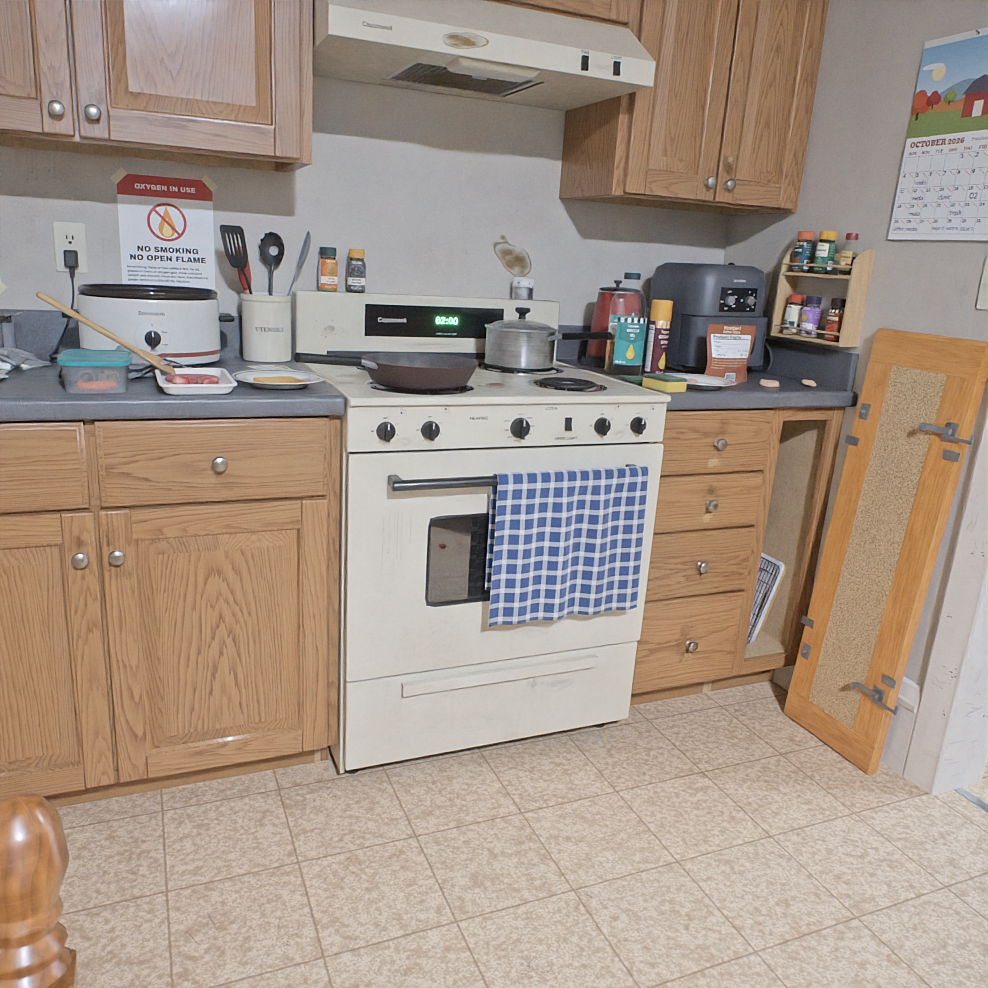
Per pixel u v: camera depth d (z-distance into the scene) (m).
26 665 1.565
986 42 1.789
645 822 1.851
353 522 1.697
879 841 1.836
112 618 1.601
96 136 1.621
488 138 2.240
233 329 2.105
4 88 1.549
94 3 1.559
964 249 1.871
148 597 1.623
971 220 1.842
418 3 1.726
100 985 1.363
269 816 1.793
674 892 1.649
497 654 1.929
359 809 1.834
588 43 1.850
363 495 1.689
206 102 1.680
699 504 2.087
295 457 1.652
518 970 1.445
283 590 1.723
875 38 2.060
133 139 1.647
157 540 1.602
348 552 1.711
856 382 2.176
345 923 1.522
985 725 2.016
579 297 2.480
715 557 2.158
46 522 1.507
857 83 2.119
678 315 2.315
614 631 2.045
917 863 1.773
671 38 2.027
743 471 2.138
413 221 2.225
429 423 1.696
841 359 2.192
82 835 1.700
